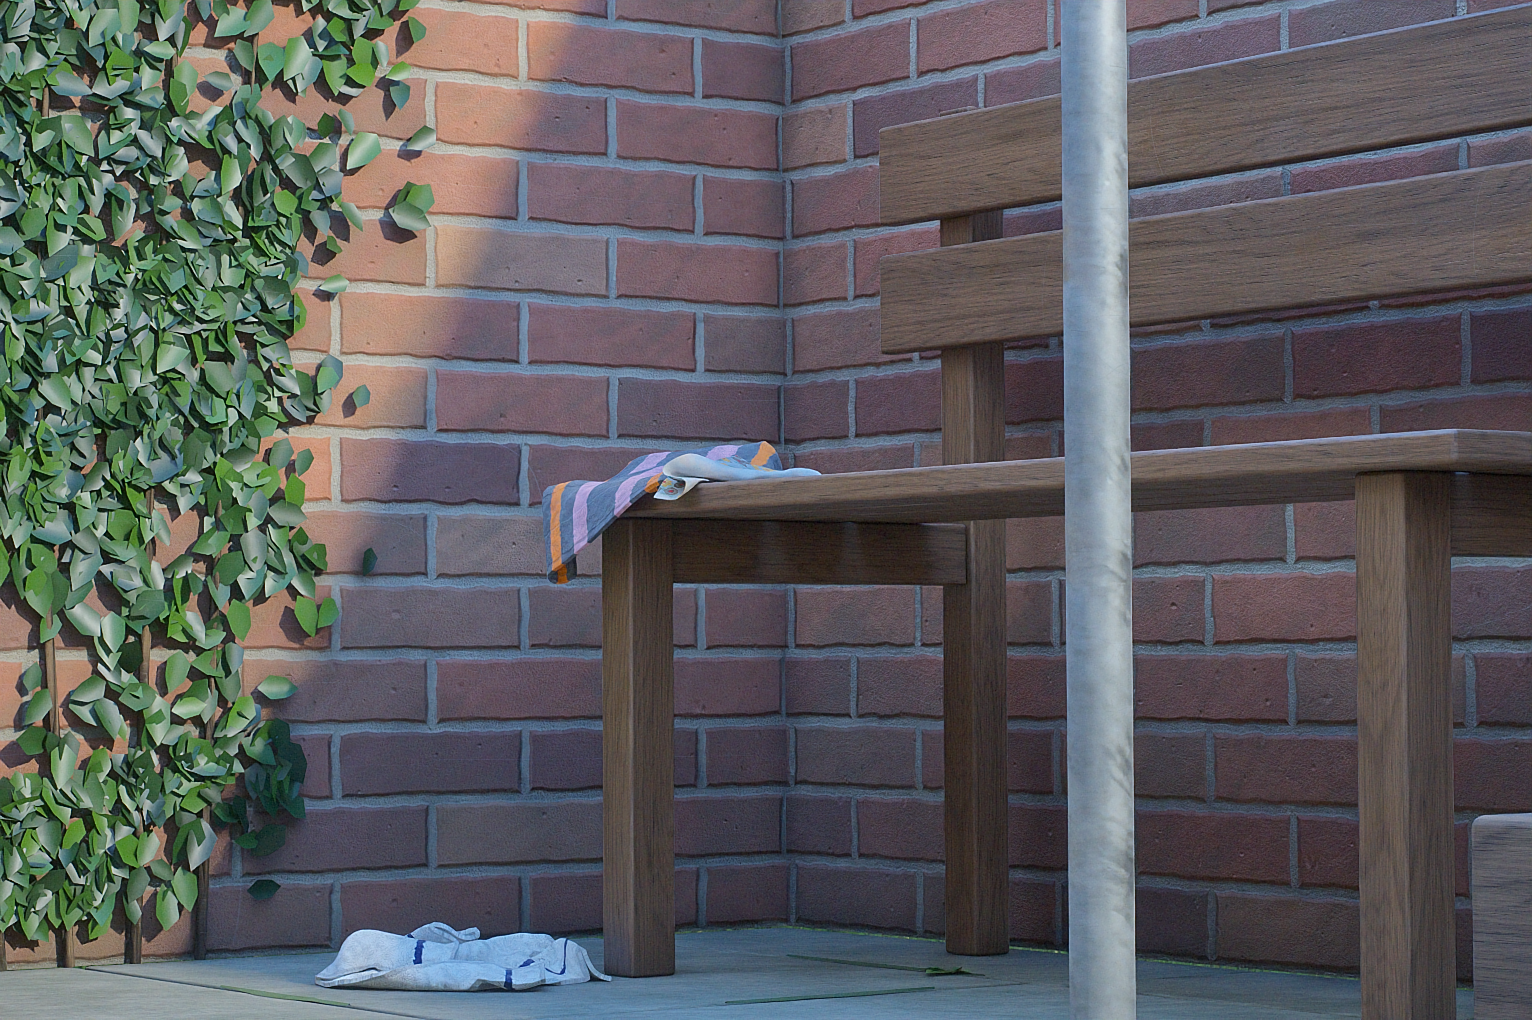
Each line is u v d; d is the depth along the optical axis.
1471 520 2.717
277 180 3.772
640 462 3.608
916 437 3.953
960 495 3.054
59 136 3.629
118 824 3.644
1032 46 3.809
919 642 3.942
